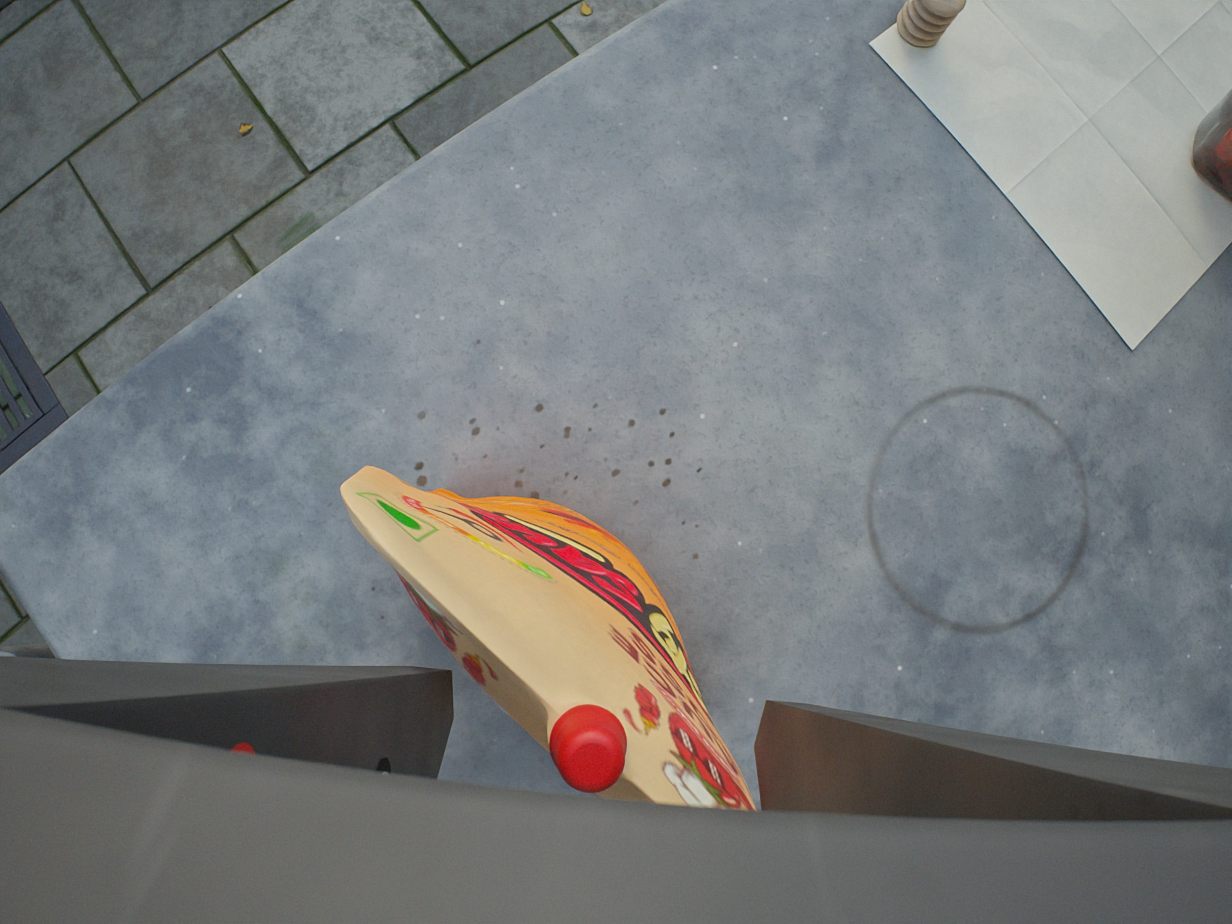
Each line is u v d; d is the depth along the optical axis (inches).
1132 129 12.51
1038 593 11.78
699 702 6.20
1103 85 12.54
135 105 46.38
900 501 11.75
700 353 11.74
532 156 11.82
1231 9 12.92
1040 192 12.28
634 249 11.80
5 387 44.23
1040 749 2.18
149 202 45.86
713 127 12.03
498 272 11.65
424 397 11.44
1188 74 12.70
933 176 12.20
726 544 11.54
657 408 11.63
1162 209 12.42
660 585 11.44
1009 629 11.71
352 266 11.52
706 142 12.01
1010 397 11.99
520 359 11.57
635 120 11.96
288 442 11.27
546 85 11.92
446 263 11.61
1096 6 12.67
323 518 11.21
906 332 11.97
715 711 11.35
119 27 46.66
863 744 2.80
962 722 11.55
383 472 5.88
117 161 45.93
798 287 11.91
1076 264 12.22
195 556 11.05
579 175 11.84
